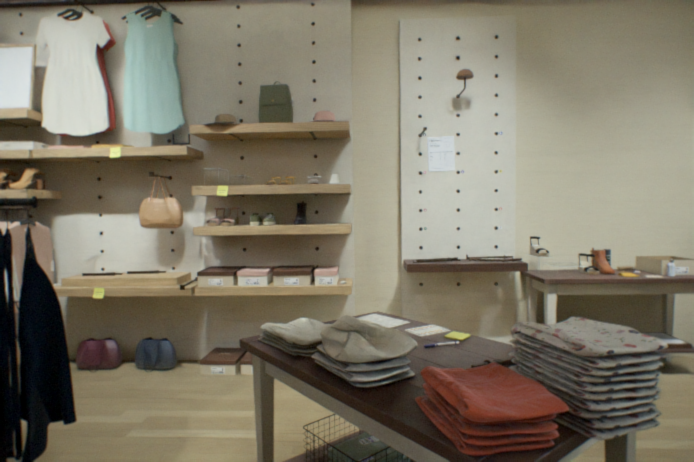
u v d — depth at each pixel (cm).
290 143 368.9
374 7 368.3
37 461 228.6
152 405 293.0
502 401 96.9
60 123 347.9
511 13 363.9
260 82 367.4
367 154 374.6
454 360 152.3
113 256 380.1
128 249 379.2
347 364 134.9
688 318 370.1
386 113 372.2
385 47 369.5
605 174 367.1
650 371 103.0
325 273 338.8
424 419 110.0
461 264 337.0
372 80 371.3
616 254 370.0
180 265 378.0
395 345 136.0
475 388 103.9
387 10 368.0
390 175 374.6
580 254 352.6
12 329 133.4
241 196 372.8
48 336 139.3
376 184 375.5
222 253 375.9
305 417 272.7
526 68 365.6
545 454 93.7
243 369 346.0
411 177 366.0
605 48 362.2
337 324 144.2
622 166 366.2
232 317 378.3
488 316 369.0
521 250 373.1
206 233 338.2
